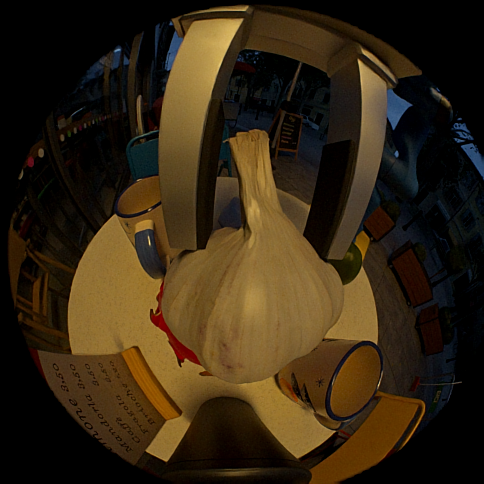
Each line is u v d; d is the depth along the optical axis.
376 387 0.050
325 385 0.059
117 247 0.161
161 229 0.123
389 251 1.644
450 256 0.490
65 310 0.350
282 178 1.842
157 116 1.623
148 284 0.151
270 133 2.088
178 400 0.083
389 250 1.659
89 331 0.081
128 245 0.169
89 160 1.614
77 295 0.095
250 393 0.108
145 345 0.110
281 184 1.736
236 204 0.214
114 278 0.137
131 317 0.121
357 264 0.152
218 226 0.223
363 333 0.169
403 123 0.120
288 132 1.924
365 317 0.186
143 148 0.299
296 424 0.081
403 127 0.128
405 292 1.272
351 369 0.096
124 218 0.091
